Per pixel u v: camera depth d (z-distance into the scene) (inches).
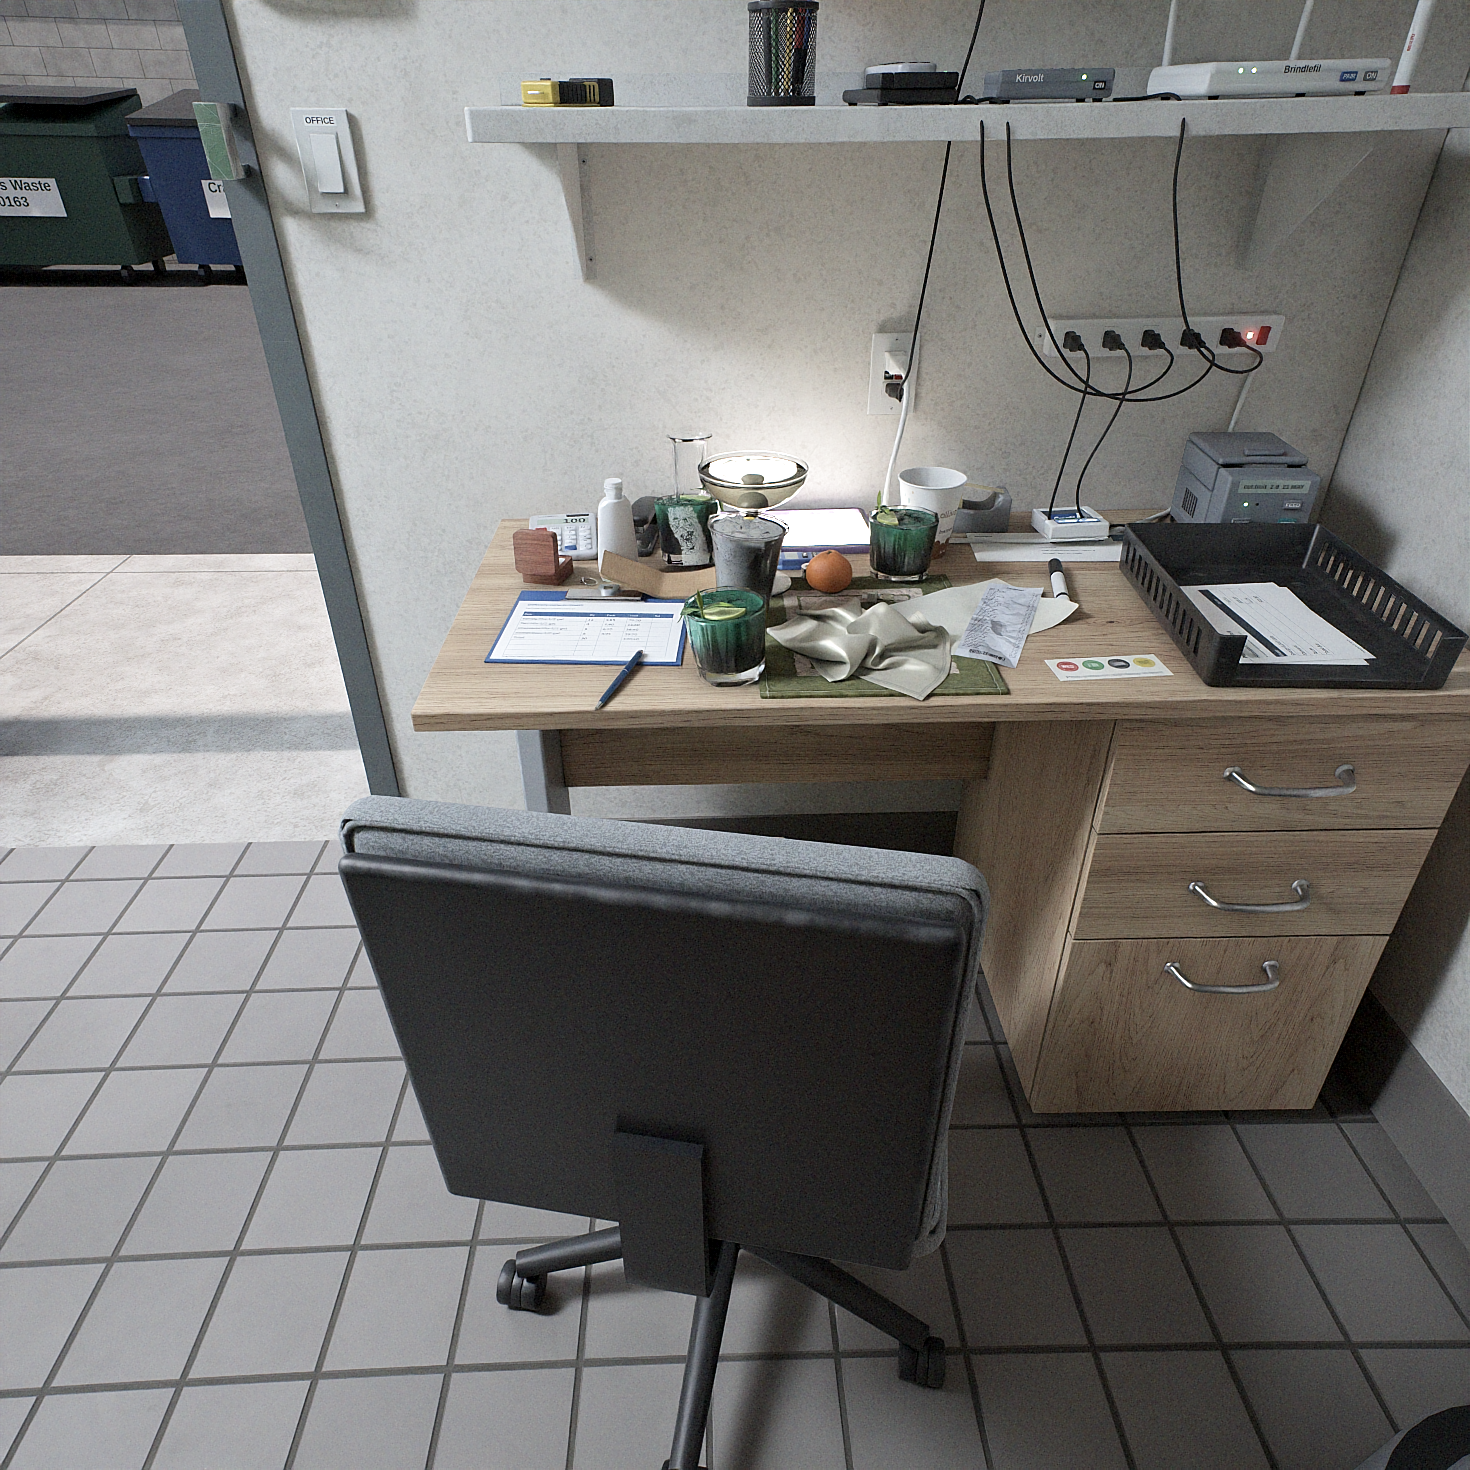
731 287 56.16
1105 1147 58.02
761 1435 45.71
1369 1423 46.36
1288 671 44.81
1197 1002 53.99
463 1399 47.03
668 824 75.14
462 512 62.42
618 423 59.85
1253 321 56.71
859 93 46.36
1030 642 47.71
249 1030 65.57
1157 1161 57.30
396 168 52.78
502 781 73.03
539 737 57.02
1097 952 51.88
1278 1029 55.24
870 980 24.47
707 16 49.83
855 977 24.51
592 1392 47.22
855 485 62.26
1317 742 45.44
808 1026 25.94
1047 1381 47.61
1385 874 49.63
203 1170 57.09
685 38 50.25
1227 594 51.68
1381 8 50.69
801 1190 30.62
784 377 58.76
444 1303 50.69
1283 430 61.35
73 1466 45.15
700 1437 42.88
